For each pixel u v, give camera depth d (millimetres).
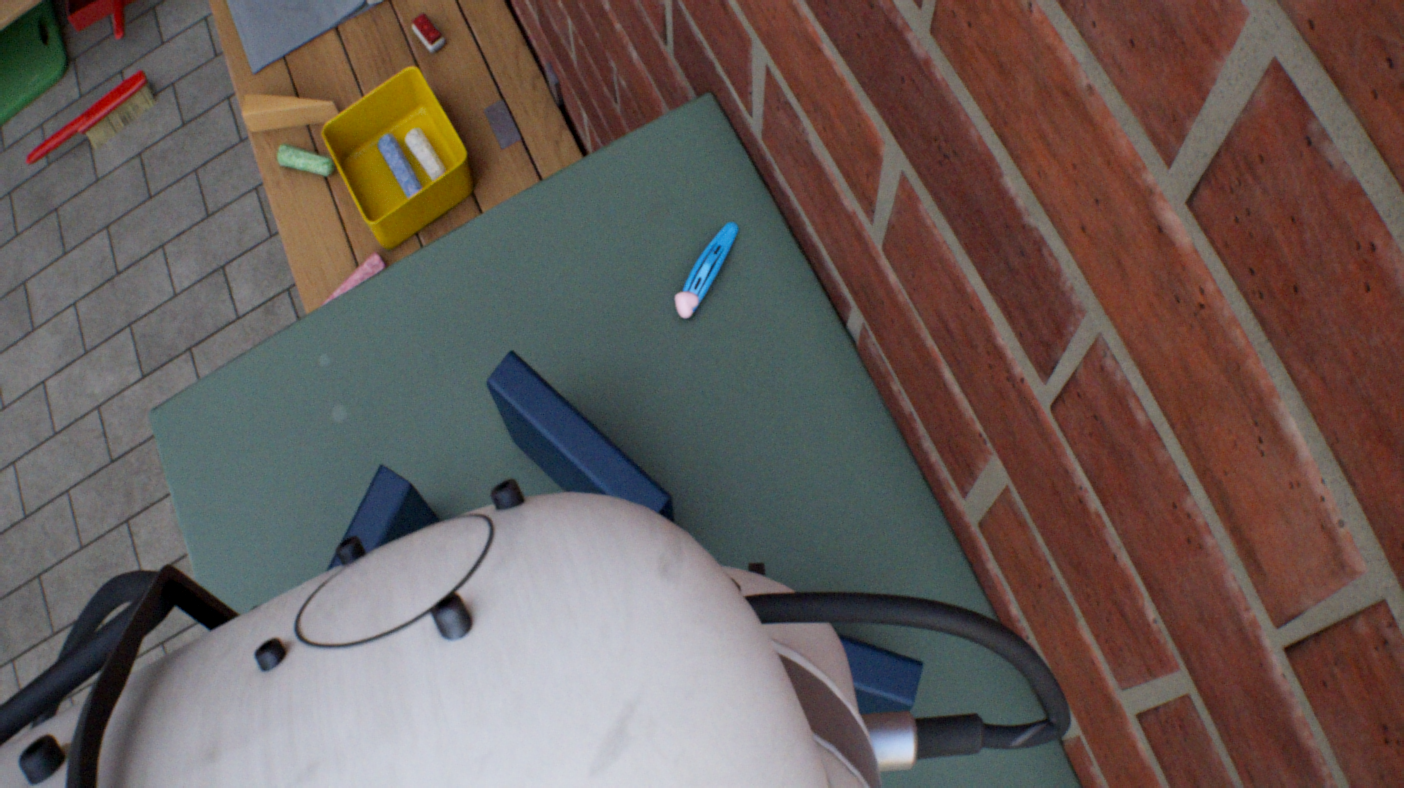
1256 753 386
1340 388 272
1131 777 524
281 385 697
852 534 652
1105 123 340
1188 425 361
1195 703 432
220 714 111
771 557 649
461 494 669
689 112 749
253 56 1443
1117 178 346
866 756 190
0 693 1620
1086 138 354
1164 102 307
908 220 532
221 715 111
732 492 663
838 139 578
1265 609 350
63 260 1884
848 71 531
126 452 1755
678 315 701
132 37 2046
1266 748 377
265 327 1818
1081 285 403
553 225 725
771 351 691
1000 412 518
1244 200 286
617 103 1091
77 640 214
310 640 117
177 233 1888
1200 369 341
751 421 677
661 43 839
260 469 679
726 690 114
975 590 637
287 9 1464
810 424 675
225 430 688
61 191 1935
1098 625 499
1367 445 268
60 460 1755
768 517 657
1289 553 325
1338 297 260
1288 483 313
